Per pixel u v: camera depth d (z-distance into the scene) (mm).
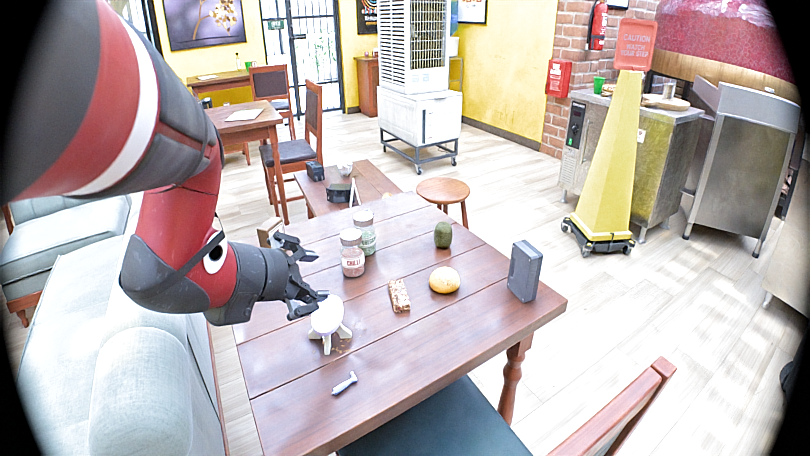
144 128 169
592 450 426
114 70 126
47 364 1048
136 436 421
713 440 1269
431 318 787
